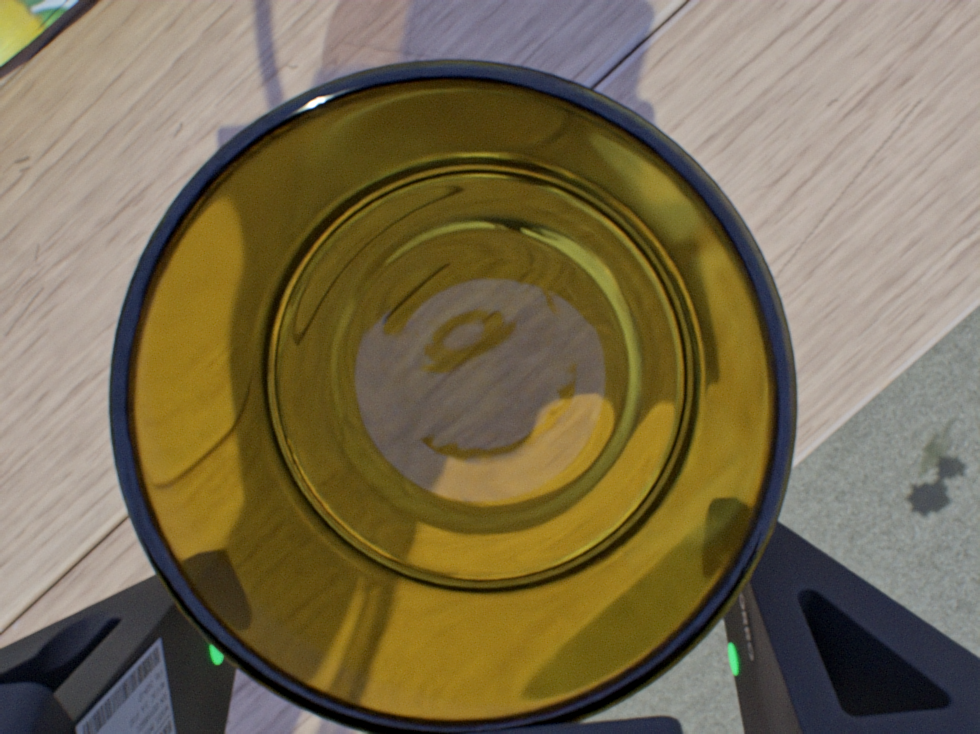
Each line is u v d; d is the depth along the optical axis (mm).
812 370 242
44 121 253
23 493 256
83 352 254
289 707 253
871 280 241
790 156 241
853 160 240
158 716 103
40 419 255
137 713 98
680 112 242
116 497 254
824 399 242
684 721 986
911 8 238
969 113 238
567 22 244
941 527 965
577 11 243
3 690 81
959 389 960
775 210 242
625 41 243
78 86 252
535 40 244
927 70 238
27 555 256
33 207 253
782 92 241
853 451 968
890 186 240
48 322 254
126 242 252
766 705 111
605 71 244
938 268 240
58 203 253
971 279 239
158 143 251
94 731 88
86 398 254
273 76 248
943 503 964
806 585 112
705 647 983
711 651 983
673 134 243
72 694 91
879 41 239
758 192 242
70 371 254
